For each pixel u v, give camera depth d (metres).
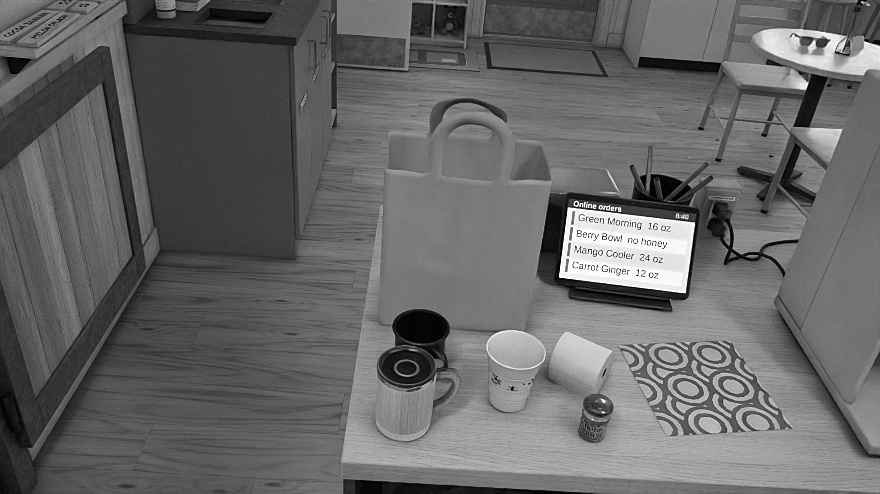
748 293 1.433
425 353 1.048
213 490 2.043
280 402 2.342
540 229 1.160
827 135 3.376
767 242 1.605
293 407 2.328
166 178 2.830
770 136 4.517
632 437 1.091
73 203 2.065
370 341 1.230
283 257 3.020
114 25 2.451
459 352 1.223
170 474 2.077
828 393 1.205
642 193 1.464
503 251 1.182
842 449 1.102
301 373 2.460
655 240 1.366
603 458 1.053
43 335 1.950
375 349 1.214
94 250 2.217
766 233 1.638
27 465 1.960
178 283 2.826
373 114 4.347
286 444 2.200
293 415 2.300
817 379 1.233
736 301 1.407
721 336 1.312
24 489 1.952
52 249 1.964
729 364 1.247
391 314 1.252
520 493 1.323
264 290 2.829
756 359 1.265
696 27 5.250
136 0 2.521
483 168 1.265
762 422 1.136
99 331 2.273
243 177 2.825
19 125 1.746
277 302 2.773
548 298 1.370
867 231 1.111
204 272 2.899
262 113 2.684
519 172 1.267
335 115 4.061
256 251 3.005
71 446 2.134
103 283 2.297
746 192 3.845
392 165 1.262
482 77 5.024
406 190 1.124
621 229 1.369
